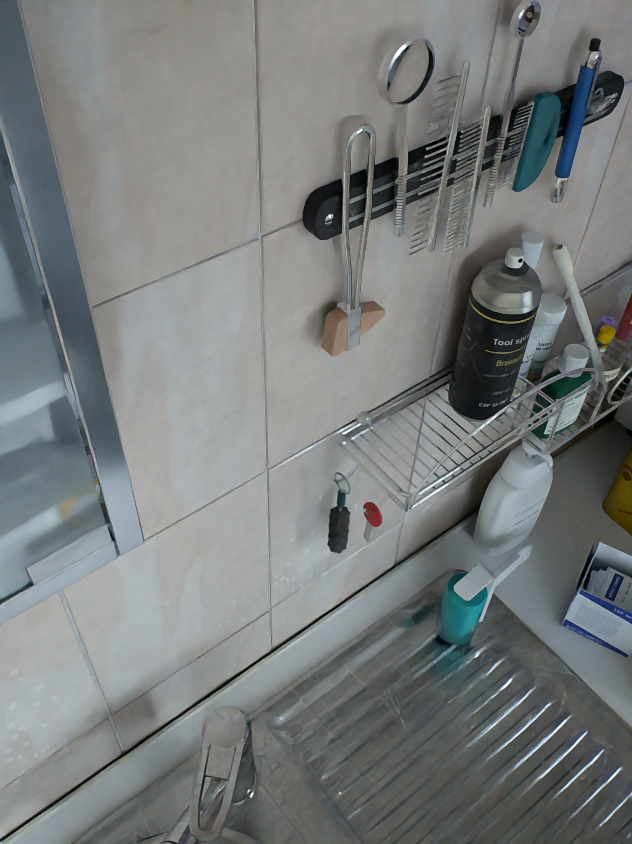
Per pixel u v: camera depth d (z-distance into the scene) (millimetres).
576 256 857
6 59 260
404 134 536
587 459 1207
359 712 940
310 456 760
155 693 860
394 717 937
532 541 1106
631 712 951
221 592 814
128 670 792
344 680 971
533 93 634
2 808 803
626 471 1073
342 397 731
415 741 925
